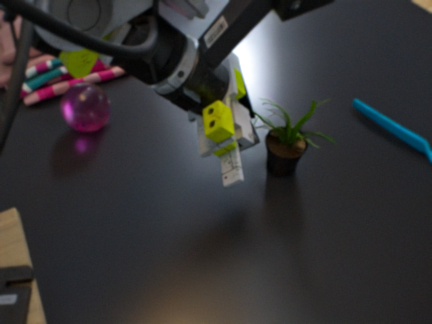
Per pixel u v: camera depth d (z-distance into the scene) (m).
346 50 0.640
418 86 0.580
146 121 0.554
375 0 0.731
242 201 0.465
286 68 0.616
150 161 0.508
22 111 0.576
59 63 0.596
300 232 0.437
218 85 0.352
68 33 0.121
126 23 0.277
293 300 0.390
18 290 0.382
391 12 0.704
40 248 0.436
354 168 0.490
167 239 0.437
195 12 0.298
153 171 0.498
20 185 0.491
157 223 0.450
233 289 0.399
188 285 0.404
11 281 0.392
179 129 0.542
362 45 0.647
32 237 0.445
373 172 0.485
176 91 0.334
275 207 0.458
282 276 0.406
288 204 0.460
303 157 0.504
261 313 0.383
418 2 0.865
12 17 0.204
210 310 0.387
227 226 0.445
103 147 0.526
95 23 0.234
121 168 0.503
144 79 0.323
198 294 0.397
